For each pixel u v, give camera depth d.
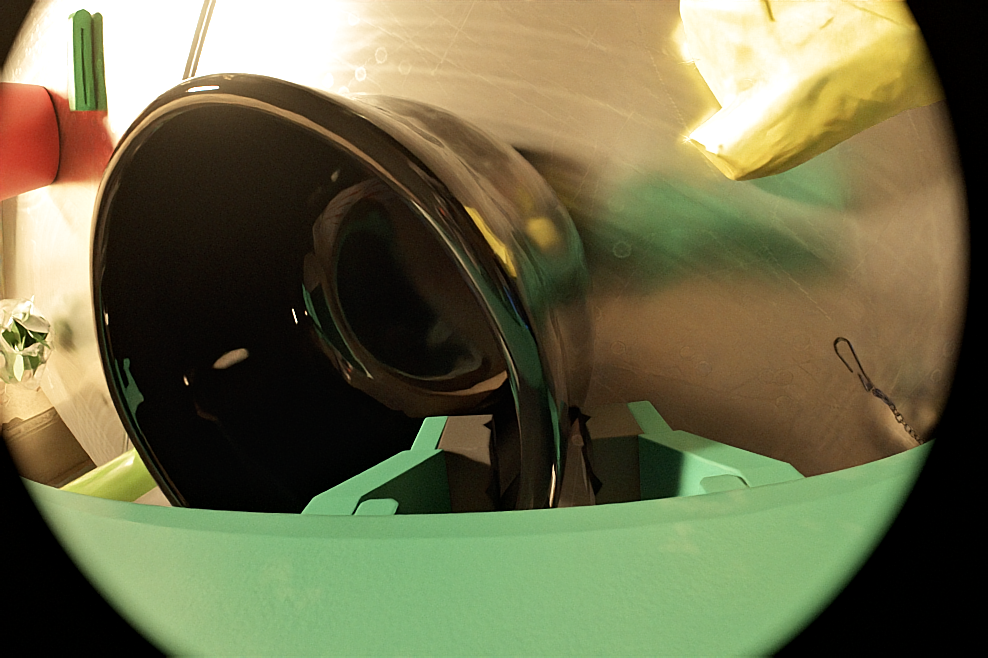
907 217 0.101
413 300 0.153
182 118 0.072
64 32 0.222
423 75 0.144
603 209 0.133
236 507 0.111
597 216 0.134
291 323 0.158
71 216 0.257
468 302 0.145
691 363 0.133
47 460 0.379
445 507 0.076
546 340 0.059
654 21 0.115
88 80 0.212
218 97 0.064
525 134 0.136
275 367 0.149
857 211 0.106
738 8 0.083
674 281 0.129
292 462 0.131
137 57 0.198
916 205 0.099
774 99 0.085
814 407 0.121
